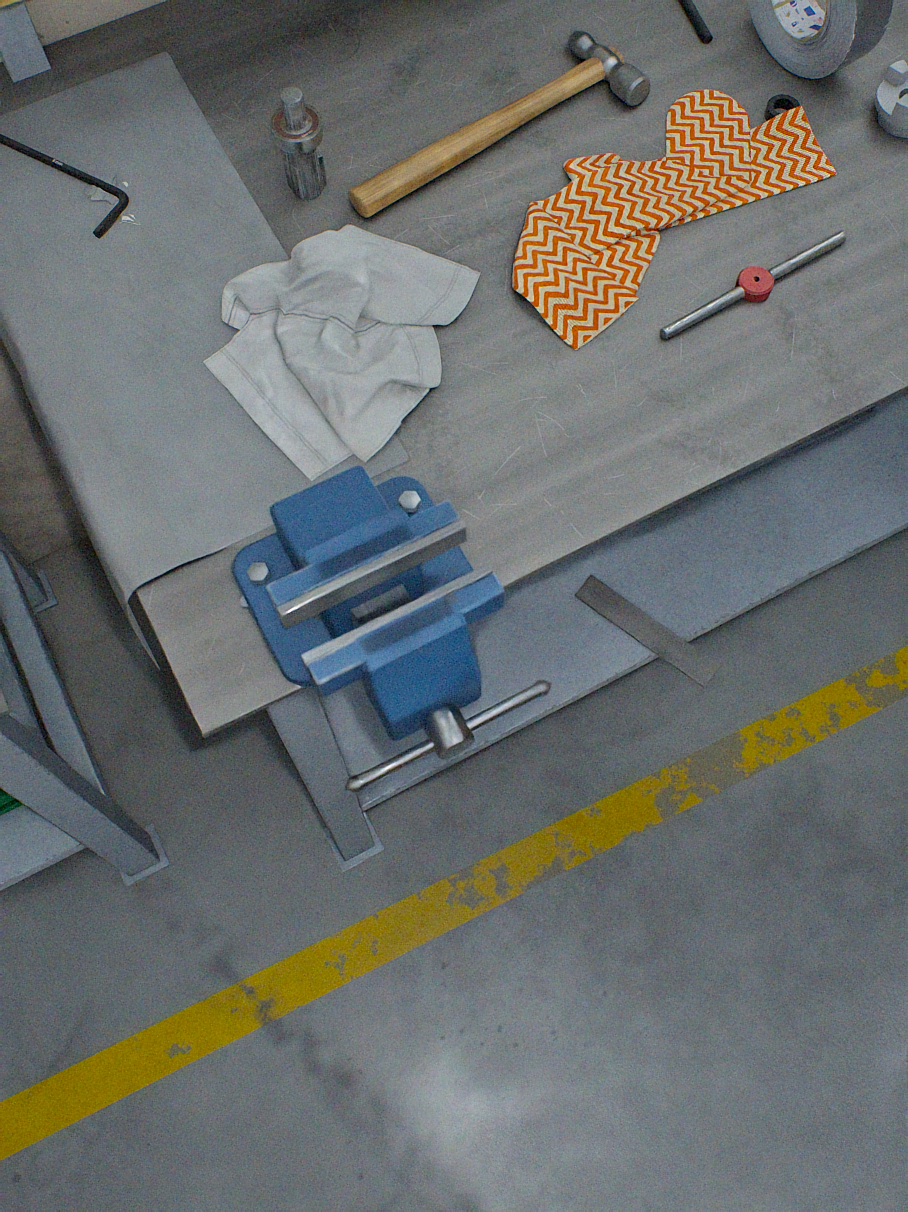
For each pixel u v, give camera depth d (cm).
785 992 163.4
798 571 164.8
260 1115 158.0
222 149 111.6
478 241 106.7
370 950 166.5
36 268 104.9
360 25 118.2
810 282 104.2
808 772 176.0
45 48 117.5
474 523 95.0
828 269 104.8
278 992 164.4
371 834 172.7
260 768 177.6
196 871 171.5
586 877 170.2
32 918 169.1
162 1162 155.9
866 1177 153.8
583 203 107.0
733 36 116.7
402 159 110.8
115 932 168.1
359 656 77.0
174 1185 154.8
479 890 169.7
